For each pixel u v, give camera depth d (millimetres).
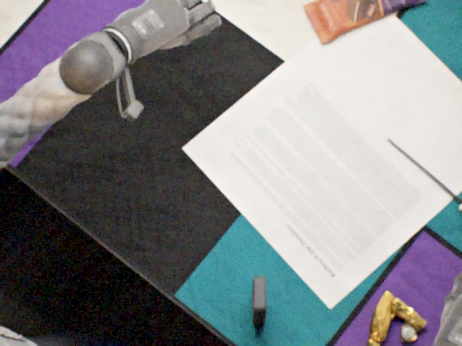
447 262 1902
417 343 1865
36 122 1672
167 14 1706
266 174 1946
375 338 1844
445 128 1967
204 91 1988
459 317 1525
